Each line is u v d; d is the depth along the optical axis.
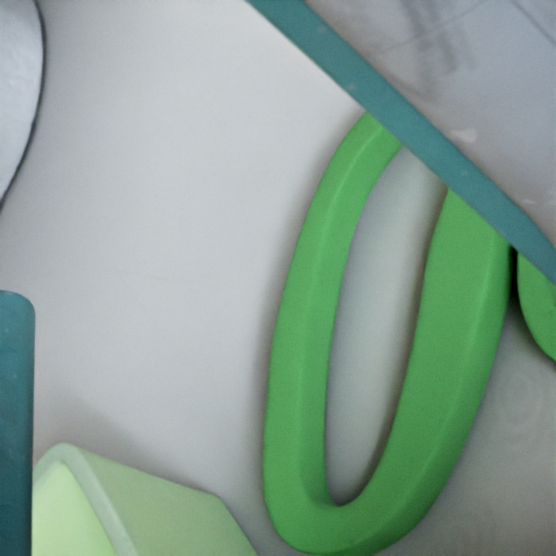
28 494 0.098
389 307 0.325
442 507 0.303
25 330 0.105
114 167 0.390
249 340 0.346
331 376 0.329
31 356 0.104
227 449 0.341
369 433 0.319
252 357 0.344
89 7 0.415
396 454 0.300
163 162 0.379
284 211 0.351
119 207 0.384
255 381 0.341
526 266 0.295
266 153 0.359
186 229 0.368
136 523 0.296
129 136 0.390
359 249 0.334
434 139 0.062
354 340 0.328
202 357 0.353
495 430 0.300
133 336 0.369
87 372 0.375
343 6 0.055
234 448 0.340
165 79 0.388
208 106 0.375
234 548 0.320
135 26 0.401
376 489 0.300
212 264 0.360
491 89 0.059
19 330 0.104
